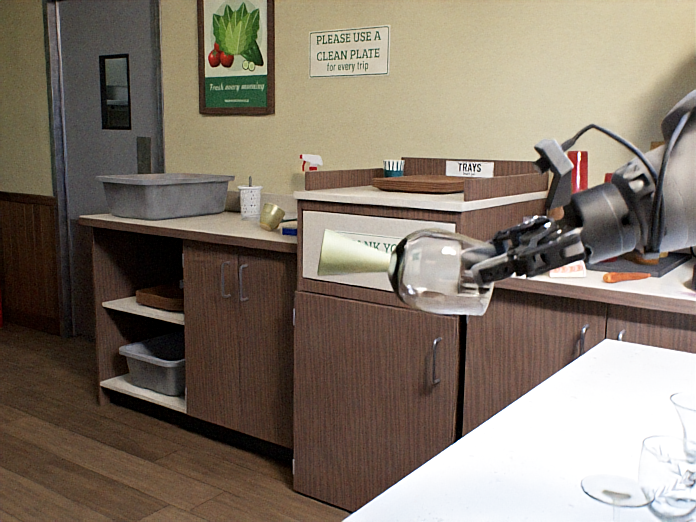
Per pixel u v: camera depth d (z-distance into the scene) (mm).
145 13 3881
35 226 4644
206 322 2948
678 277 2028
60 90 4397
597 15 2529
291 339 2697
